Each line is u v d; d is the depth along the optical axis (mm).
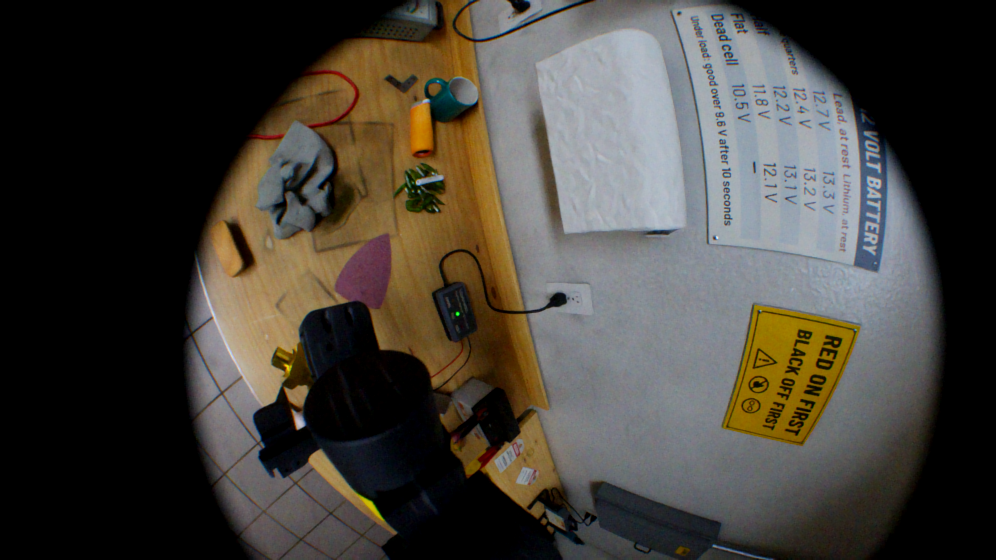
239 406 482
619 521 823
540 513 1054
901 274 144
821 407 319
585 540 1660
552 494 1040
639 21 165
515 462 841
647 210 259
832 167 158
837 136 127
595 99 206
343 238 314
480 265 585
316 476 816
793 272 275
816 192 194
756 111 183
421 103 300
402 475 82
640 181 243
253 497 468
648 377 544
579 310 555
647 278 433
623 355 555
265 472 563
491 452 559
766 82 145
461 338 540
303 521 696
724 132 229
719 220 307
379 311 407
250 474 484
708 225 321
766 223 266
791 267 274
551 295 579
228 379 436
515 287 610
